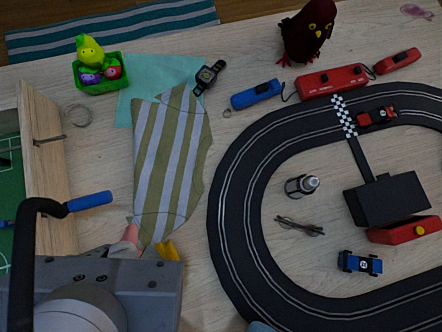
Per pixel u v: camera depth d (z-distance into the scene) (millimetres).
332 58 627
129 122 550
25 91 444
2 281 160
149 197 501
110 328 139
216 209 507
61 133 530
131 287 164
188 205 507
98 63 505
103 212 500
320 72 579
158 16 1273
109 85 536
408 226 455
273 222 515
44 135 466
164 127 547
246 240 495
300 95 580
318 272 496
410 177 505
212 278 481
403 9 681
